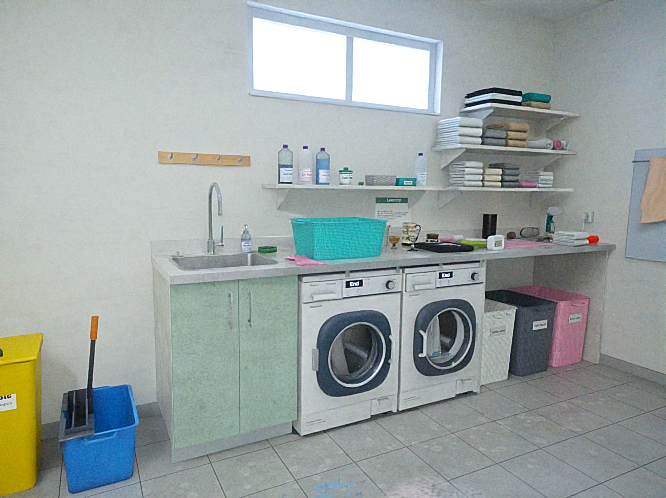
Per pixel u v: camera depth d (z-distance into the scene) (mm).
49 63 2211
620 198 3333
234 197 2687
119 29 2326
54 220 2291
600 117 3435
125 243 2449
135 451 2271
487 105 3134
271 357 2261
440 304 2648
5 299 2239
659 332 3156
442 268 2669
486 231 3459
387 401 2577
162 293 2214
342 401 2463
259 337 2219
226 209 2674
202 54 2517
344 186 2741
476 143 3149
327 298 2311
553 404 2827
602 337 3498
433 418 2622
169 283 1970
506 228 3723
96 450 1969
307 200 2905
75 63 2258
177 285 2013
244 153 2685
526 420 2623
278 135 2767
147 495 1952
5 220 2202
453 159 3237
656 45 3099
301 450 2285
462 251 2827
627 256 3278
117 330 2481
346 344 2868
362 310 2439
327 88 2984
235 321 2154
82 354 2418
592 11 3461
